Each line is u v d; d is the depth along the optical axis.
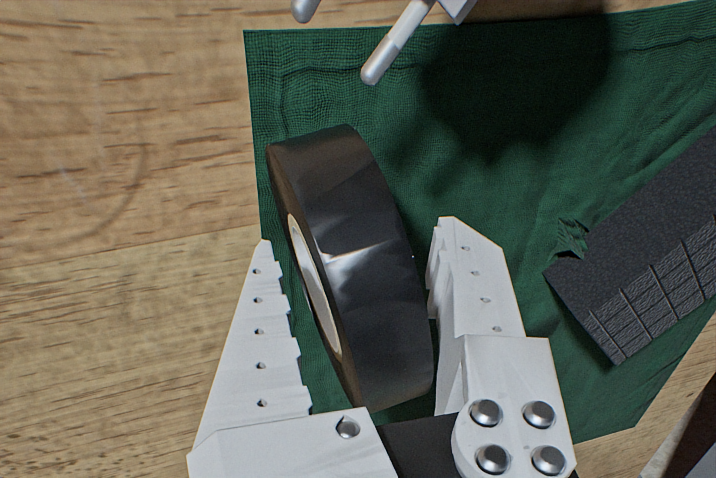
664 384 0.374
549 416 0.109
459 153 0.186
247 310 0.132
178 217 0.169
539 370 0.117
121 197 0.159
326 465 0.104
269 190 0.172
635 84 0.190
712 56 0.194
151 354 0.204
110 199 0.158
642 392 0.369
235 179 0.167
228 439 0.104
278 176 0.144
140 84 0.141
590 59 0.177
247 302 0.133
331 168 0.130
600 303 0.227
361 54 0.152
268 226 0.181
